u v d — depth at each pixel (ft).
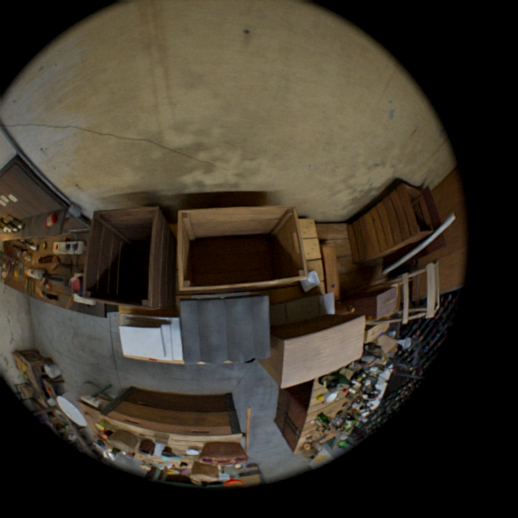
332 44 0.450
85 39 0.310
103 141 1.550
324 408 2.290
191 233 2.792
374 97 0.791
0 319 2.504
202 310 1.858
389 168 1.808
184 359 1.629
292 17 0.322
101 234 2.317
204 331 1.792
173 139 1.742
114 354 5.249
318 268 3.234
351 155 1.809
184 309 1.819
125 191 2.570
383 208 2.486
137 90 1.070
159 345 2.275
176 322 2.634
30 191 1.726
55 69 0.419
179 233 2.194
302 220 3.556
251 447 3.401
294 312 2.580
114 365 5.069
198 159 2.094
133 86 1.015
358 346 1.460
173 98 1.238
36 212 2.369
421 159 1.186
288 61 0.806
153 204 3.049
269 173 2.396
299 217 3.845
